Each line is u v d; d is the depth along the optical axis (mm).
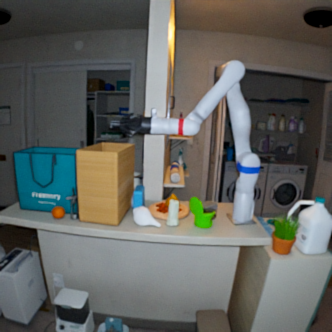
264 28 2189
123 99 3433
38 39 2548
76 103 2713
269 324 988
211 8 1876
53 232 1286
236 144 1066
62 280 1349
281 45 2434
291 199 3112
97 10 1965
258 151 3353
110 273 1318
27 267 1298
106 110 3423
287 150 3395
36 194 1049
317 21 1608
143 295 1339
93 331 1308
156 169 1295
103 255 1295
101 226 976
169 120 960
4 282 1157
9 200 2986
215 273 1283
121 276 1318
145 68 2571
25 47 2573
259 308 968
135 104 2655
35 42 2557
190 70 2552
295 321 981
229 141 3721
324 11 1504
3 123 2772
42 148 1201
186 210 1168
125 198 1100
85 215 998
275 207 3132
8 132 2796
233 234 954
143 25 2376
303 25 1941
